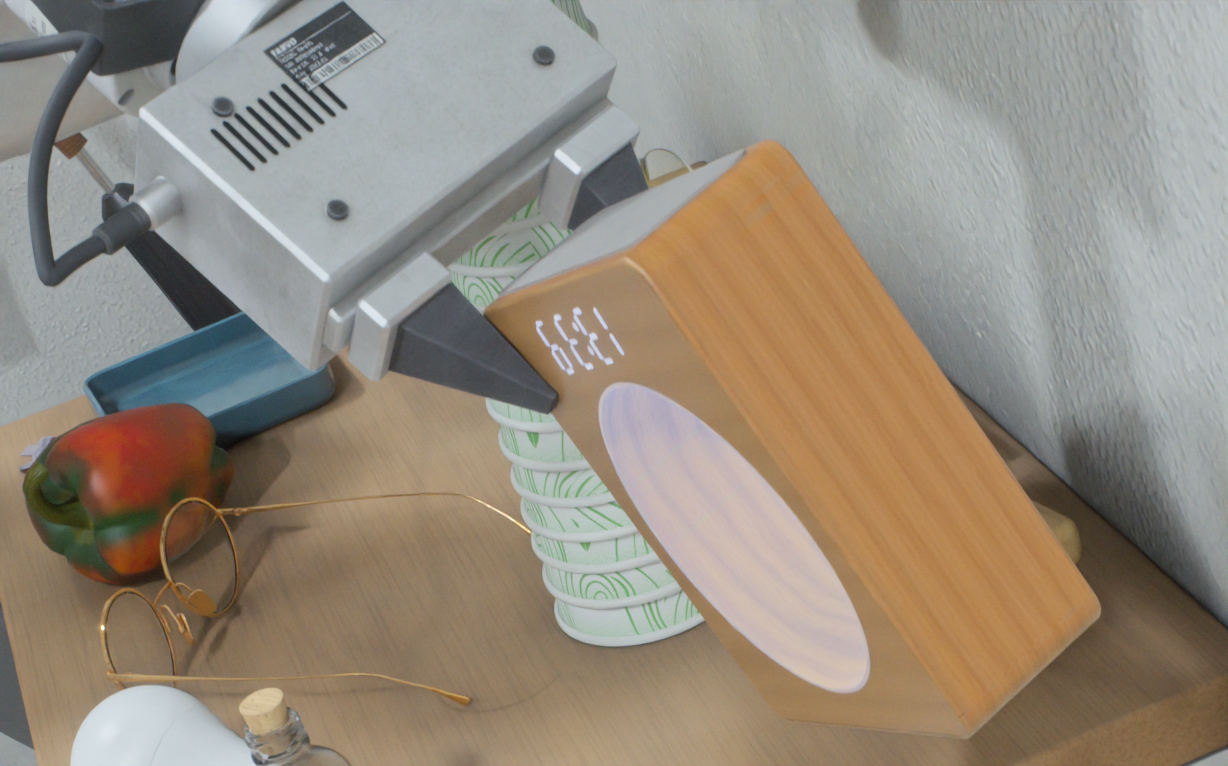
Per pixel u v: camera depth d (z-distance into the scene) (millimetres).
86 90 835
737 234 623
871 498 640
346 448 1236
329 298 704
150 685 980
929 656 649
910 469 644
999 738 915
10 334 2498
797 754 937
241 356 1349
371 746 1014
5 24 788
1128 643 942
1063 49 878
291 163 709
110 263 2497
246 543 1181
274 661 1087
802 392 632
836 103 1152
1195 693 910
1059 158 921
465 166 723
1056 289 976
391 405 1262
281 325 728
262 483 1228
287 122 714
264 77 719
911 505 644
